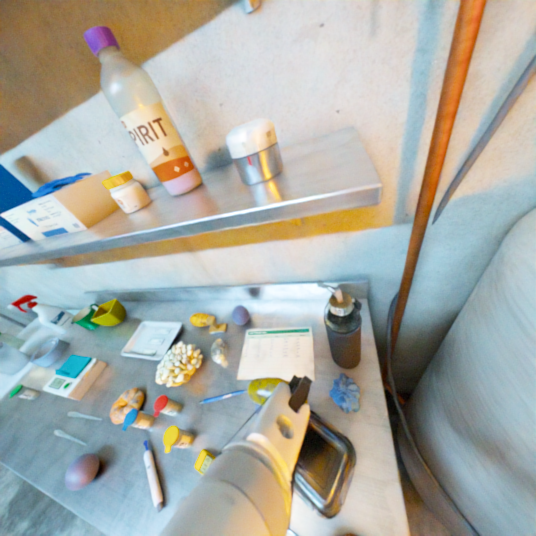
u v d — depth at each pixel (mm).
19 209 379
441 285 515
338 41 263
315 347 535
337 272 561
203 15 272
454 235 414
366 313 561
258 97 322
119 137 418
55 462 527
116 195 334
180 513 123
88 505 437
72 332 944
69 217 358
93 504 435
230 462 154
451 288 514
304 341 553
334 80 290
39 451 563
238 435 445
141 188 355
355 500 330
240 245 567
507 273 232
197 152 406
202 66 310
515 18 224
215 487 134
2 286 1279
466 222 391
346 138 279
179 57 308
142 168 459
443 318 602
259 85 311
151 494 417
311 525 325
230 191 266
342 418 411
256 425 185
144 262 733
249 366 550
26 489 1334
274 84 307
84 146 451
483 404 277
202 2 264
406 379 970
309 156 271
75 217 355
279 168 250
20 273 1061
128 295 935
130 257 729
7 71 374
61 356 839
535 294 199
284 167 270
